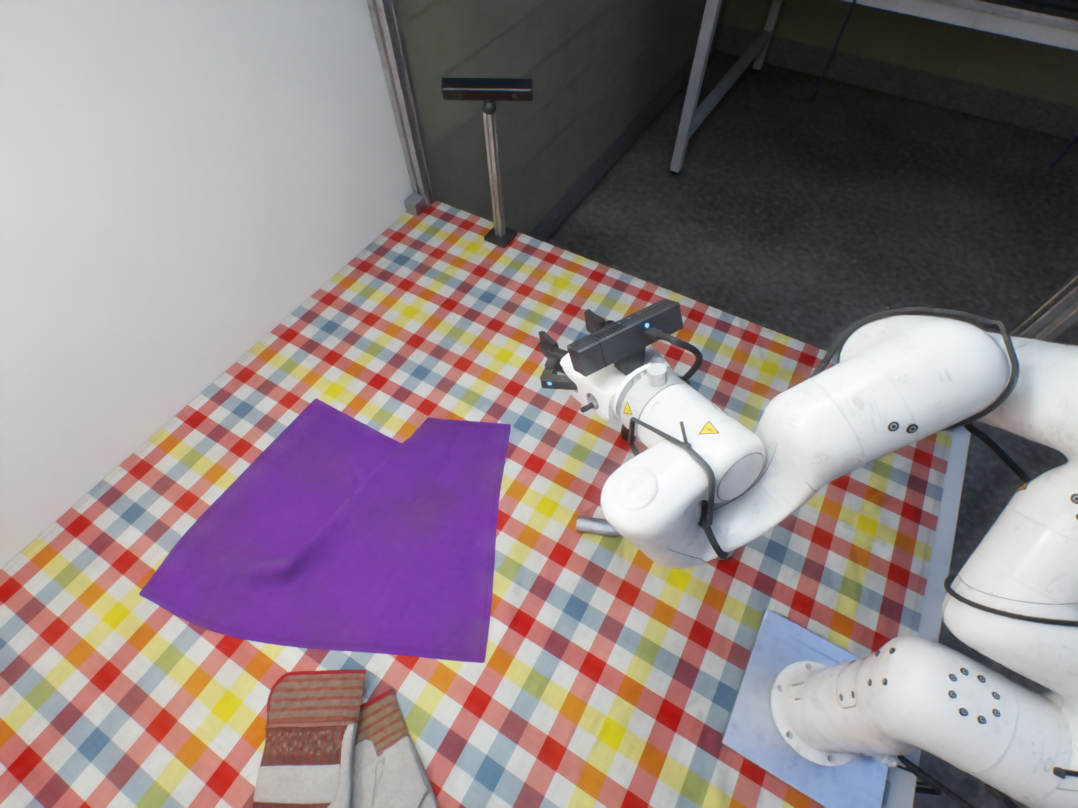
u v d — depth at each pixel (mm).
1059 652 415
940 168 2649
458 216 1314
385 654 769
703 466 436
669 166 2656
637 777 689
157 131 766
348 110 1041
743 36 3211
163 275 862
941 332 396
